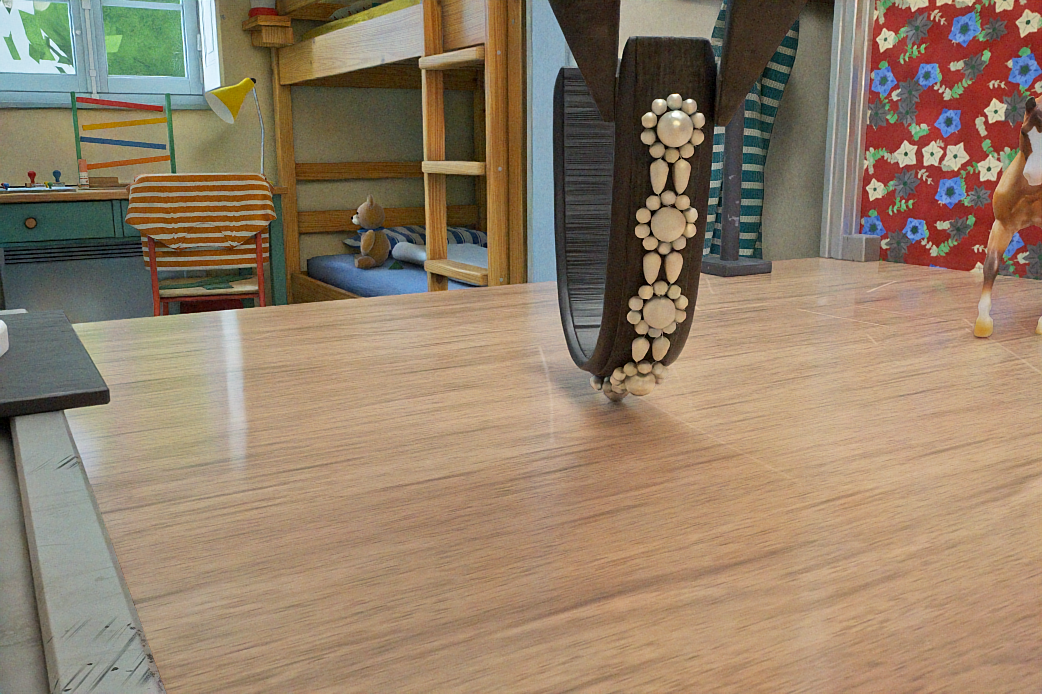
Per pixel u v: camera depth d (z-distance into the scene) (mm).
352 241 3873
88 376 327
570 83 494
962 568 279
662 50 360
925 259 965
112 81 3626
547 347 589
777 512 322
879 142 998
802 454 383
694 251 389
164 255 2826
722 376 512
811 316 689
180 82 3749
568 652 234
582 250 502
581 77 495
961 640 239
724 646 237
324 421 433
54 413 303
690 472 362
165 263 2832
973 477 355
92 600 177
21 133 3407
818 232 1949
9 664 169
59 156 3482
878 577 274
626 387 419
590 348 469
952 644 237
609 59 353
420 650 236
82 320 3547
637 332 393
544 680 222
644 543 298
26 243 2937
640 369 410
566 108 496
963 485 347
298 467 371
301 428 423
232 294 2923
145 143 3391
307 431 418
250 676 225
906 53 958
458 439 405
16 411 300
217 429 422
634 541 300
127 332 646
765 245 1880
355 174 4004
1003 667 226
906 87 963
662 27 1662
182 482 355
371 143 4079
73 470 249
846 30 992
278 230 3303
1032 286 825
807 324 658
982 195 903
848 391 479
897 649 235
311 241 4020
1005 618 250
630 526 311
